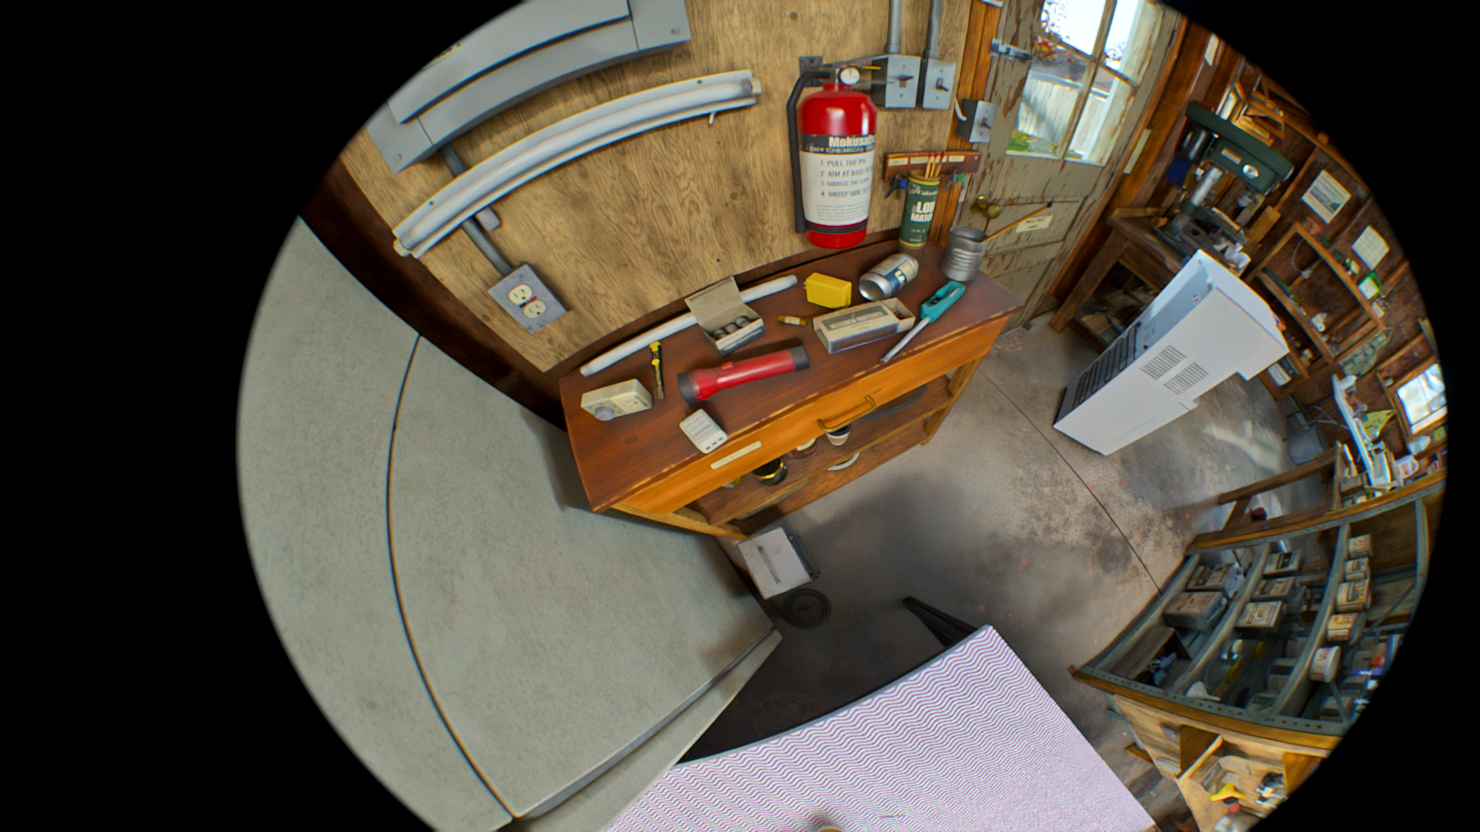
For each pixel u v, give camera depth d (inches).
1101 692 36.58
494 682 5.79
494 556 10.12
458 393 11.94
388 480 5.90
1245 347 21.24
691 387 18.06
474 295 11.00
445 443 9.91
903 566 47.92
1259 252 48.42
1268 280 45.31
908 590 46.42
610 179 10.91
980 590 46.08
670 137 10.41
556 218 10.98
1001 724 16.00
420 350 9.15
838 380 20.38
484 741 3.40
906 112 13.91
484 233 8.72
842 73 8.19
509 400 17.17
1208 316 22.53
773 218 19.01
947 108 12.98
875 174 18.68
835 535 49.92
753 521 45.93
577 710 8.18
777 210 18.52
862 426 37.32
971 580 46.78
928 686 17.69
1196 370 28.88
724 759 14.91
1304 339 47.96
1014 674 17.68
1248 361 22.03
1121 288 64.15
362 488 4.38
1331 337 35.59
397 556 5.00
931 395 38.96
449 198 5.05
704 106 8.84
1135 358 35.61
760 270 27.31
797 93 9.24
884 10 5.39
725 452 20.35
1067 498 51.71
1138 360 34.24
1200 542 44.41
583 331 18.53
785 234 20.80
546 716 6.59
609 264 15.63
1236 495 44.48
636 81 6.33
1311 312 40.10
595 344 24.00
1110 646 40.25
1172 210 43.81
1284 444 55.70
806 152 13.06
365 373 5.23
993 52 9.23
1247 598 23.79
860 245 30.16
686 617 23.90
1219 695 17.80
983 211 26.05
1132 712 23.83
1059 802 11.44
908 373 24.51
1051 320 66.59
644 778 7.39
